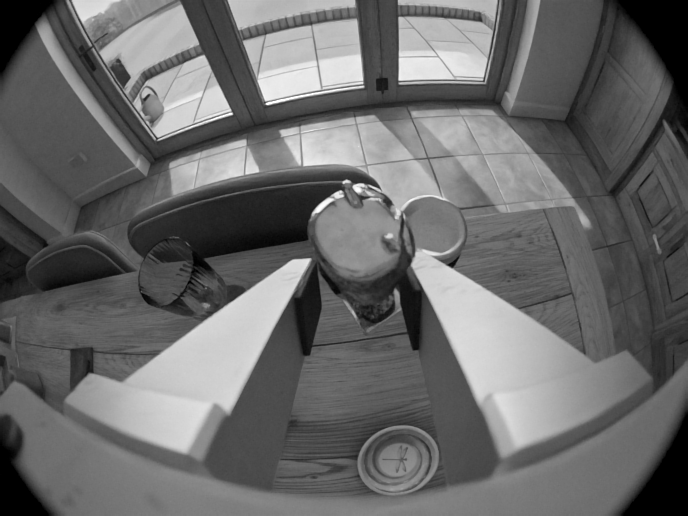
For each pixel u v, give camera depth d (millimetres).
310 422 334
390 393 337
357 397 340
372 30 1103
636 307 921
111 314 426
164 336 399
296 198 405
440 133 1449
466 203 1270
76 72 809
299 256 422
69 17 456
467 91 1465
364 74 1364
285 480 304
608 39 603
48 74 631
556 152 1334
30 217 1175
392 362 352
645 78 479
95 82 952
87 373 374
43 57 506
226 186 402
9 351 385
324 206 80
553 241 380
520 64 1143
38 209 1198
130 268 513
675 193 582
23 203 1031
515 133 1411
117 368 385
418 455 293
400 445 302
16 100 578
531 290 359
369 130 1504
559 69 1059
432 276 80
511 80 1304
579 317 329
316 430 329
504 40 1073
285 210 426
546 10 709
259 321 63
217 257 438
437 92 1486
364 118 1547
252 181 398
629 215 1053
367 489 290
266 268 421
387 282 73
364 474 283
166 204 407
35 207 1164
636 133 766
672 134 459
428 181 1337
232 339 56
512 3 820
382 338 365
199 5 817
